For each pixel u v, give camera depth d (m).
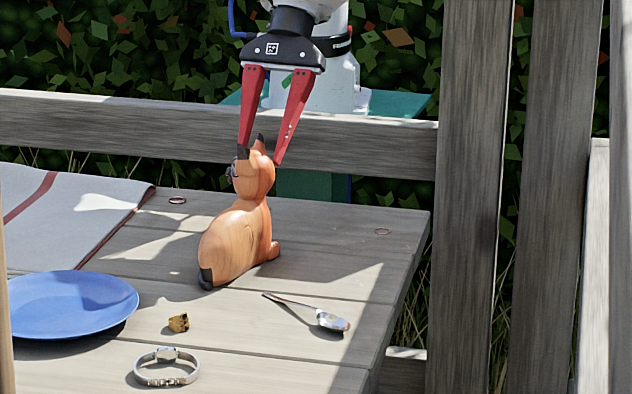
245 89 1.499
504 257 2.754
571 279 1.817
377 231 1.589
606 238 1.460
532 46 1.717
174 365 1.247
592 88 1.718
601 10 1.682
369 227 1.601
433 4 2.515
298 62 1.486
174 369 1.239
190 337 1.305
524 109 2.603
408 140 1.894
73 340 1.295
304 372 1.238
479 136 1.774
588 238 1.459
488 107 1.758
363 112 2.150
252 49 1.509
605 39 2.517
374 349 1.285
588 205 1.562
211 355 1.268
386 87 2.629
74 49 2.828
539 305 1.841
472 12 1.718
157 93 2.802
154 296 1.397
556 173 1.769
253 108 1.497
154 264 1.481
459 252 1.840
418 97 2.270
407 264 1.492
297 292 1.413
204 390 1.201
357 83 2.228
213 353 1.272
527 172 1.777
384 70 2.611
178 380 1.219
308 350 1.281
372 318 1.353
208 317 1.350
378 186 2.751
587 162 1.757
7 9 2.816
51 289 1.390
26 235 1.542
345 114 1.936
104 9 2.705
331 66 2.108
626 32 0.720
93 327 1.304
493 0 1.706
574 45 1.703
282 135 1.468
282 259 1.501
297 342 1.298
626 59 0.663
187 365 1.248
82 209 1.627
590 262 1.393
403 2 2.381
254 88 1.496
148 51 2.889
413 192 2.652
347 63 2.125
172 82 2.922
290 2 1.493
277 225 1.603
